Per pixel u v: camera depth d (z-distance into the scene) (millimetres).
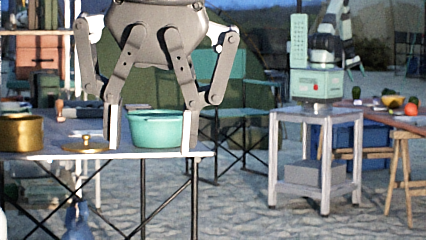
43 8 3732
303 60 5073
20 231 4525
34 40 4745
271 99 8089
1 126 2396
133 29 669
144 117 2473
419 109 5610
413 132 4661
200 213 5033
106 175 6176
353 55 5412
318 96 5029
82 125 3012
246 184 5922
